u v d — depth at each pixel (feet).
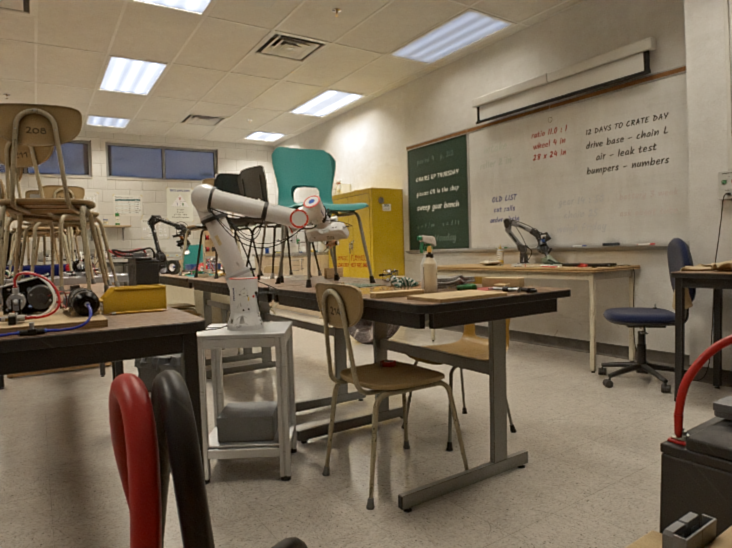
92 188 25.821
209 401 10.439
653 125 12.154
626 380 11.019
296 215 7.042
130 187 26.812
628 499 5.845
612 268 11.913
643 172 12.428
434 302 5.230
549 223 14.822
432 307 5.085
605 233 13.365
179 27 14.457
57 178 24.945
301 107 23.086
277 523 5.605
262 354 13.087
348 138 23.910
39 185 8.028
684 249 9.985
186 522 0.415
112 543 5.236
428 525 5.477
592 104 13.472
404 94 20.245
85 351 3.917
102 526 5.579
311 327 10.868
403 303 5.298
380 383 6.128
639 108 12.416
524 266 13.372
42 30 14.156
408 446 7.648
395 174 21.001
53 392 11.371
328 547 5.114
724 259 10.182
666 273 12.129
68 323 3.914
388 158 21.352
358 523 5.564
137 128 25.716
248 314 6.900
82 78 18.191
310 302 7.302
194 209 28.667
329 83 19.915
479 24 14.905
